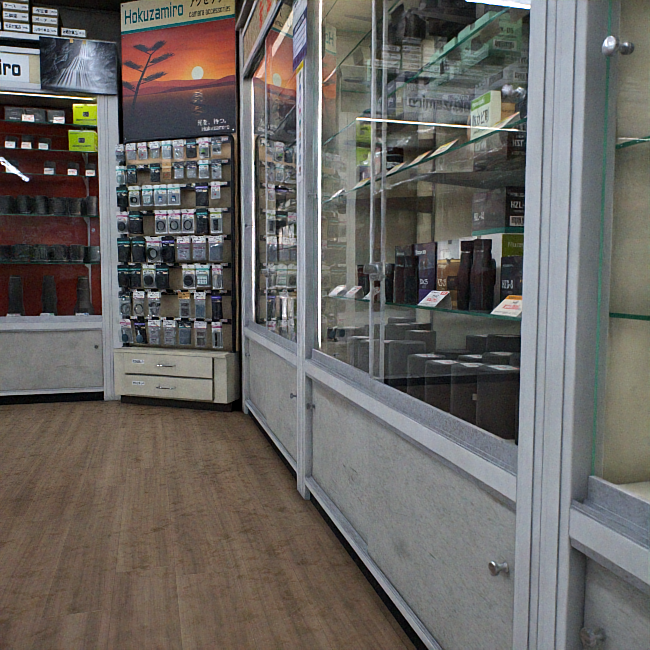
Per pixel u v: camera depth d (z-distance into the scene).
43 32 3.684
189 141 3.544
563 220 0.802
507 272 1.291
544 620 0.856
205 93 3.610
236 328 3.658
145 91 3.745
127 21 3.751
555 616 0.834
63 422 3.353
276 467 2.583
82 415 3.520
